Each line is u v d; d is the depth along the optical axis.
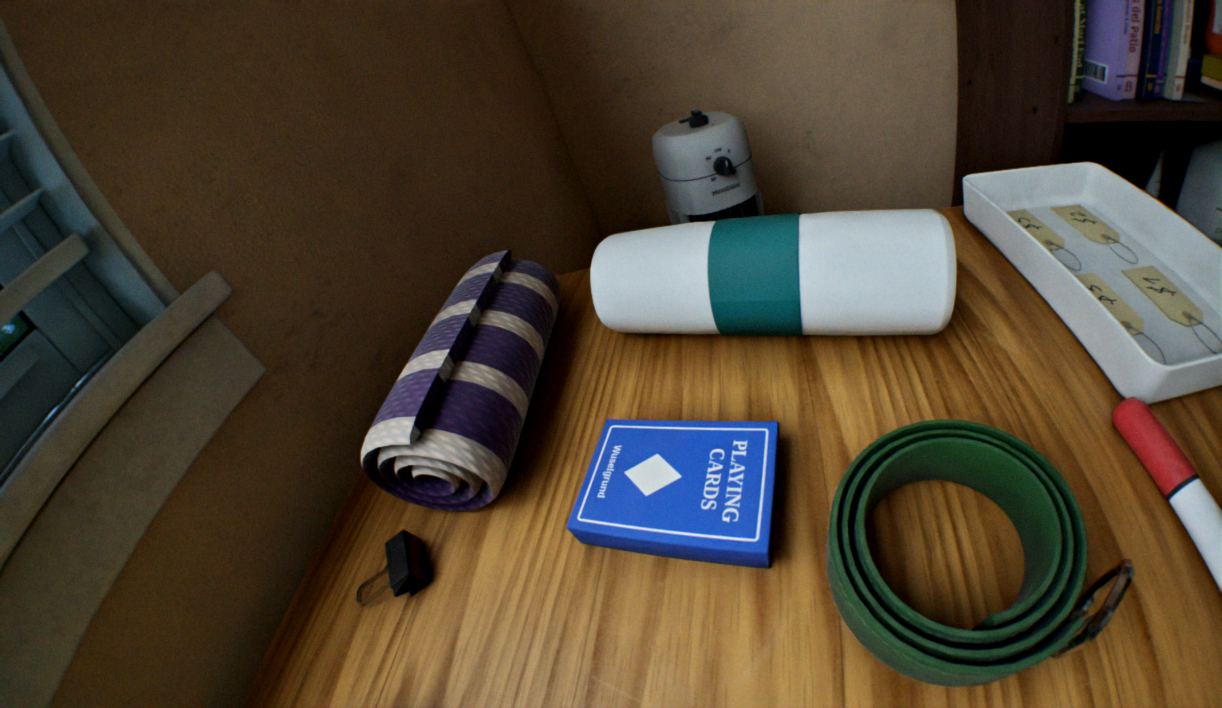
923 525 0.149
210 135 0.224
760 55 0.665
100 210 0.158
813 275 0.206
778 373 0.239
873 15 0.565
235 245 0.248
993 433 0.134
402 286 0.410
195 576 0.191
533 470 0.248
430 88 0.465
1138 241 0.186
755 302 0.226
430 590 0.206
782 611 0.147
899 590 0.135
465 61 0.536
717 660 0.142
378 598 0.210
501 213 0.600
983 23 0.442
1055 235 0.222
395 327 0.397
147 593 0.159
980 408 0.173
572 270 0.814
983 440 0.135
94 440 0.145
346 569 0.233
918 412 0.186
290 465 0.275
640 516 0.182
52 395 0.164
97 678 0.114
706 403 0.242
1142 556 0.093
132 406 0.168
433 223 0.462
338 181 0.339
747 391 0.237
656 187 0.894
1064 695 0.081
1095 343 0.152
